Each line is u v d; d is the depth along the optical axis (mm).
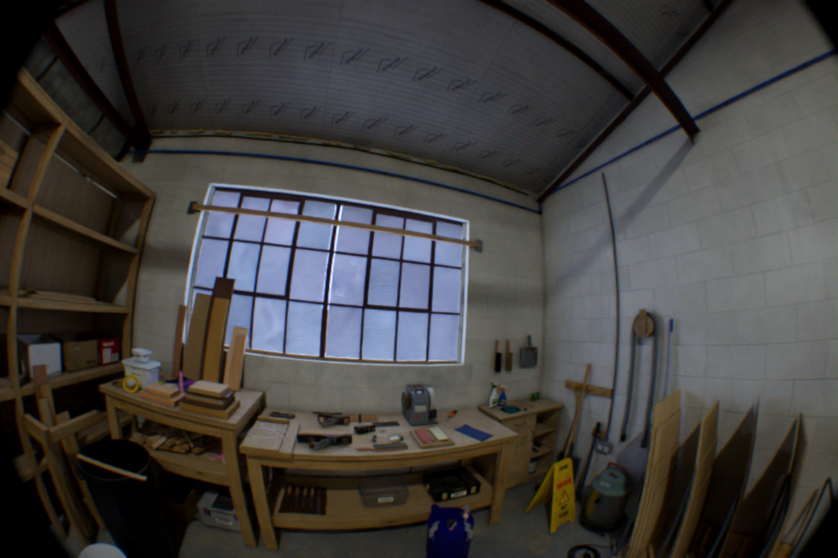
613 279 2009
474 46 1507
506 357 2541
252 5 940
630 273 1845
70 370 564
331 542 1174
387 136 2266
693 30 889
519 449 2061
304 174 2105
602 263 2142
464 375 2383
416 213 2517
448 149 2456
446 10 1246
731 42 621
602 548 984
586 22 772
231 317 1808
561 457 2097
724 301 1052
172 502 791
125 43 618
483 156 2548
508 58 1585
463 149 2461
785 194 599
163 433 999
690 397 1157
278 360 1830
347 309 2191
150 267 1465
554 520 1355
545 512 1583
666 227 1533
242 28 1071
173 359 1398
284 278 2029
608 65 1491
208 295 1733
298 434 1296
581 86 1734
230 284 1779
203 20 872
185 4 682
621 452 1547
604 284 2099
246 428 1618
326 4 1104
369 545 1219
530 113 2055
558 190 2760
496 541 1301
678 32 981
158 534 436
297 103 1802
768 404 595
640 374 1605
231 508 1038
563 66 1589
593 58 1467
